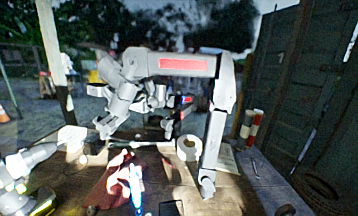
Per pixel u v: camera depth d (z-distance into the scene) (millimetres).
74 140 575
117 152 546
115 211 318
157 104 535
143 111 470
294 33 861
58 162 439
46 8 769
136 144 582
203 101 3800
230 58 214
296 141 1462
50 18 812
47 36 817
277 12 1539
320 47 1156
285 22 1477
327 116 1101
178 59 239
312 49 1229
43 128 1952
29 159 230
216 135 291
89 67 6404
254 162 557
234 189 421
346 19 941
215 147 305
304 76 1334
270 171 513
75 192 346
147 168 480
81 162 449
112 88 5685
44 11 758
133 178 259
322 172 1103
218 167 509
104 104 3489
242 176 480
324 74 1149
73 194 339
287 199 385
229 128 2756
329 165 1042
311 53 1261
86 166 447
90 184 380
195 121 2970
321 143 1143
